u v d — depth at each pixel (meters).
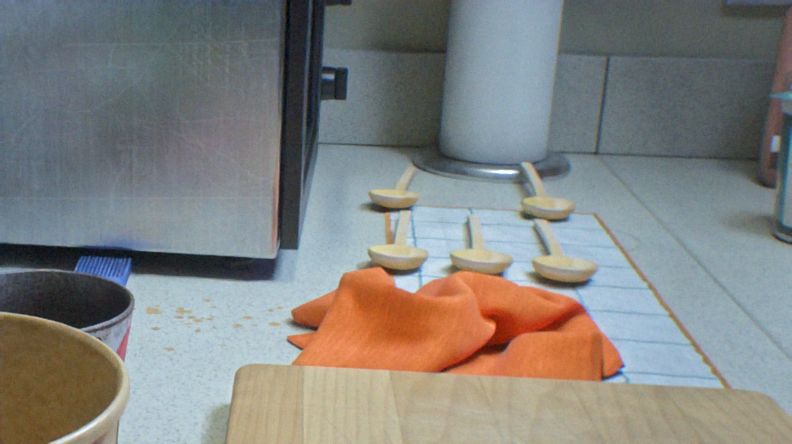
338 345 0.610
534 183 0.964
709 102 1.123
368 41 1.187
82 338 0.351
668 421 0.497
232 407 0.511
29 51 0.736
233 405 0.513
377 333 0.609
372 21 1.180
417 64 1.165
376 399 0.519
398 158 1.138
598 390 0.529
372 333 0.610
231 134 0.727
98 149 0.747
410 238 0.854
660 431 0.487
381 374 0.547
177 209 0.748
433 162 1.070
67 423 0.362
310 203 0.960
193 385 0.589
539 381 0.539
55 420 0.366
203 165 0.736
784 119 0.831
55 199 0.762
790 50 0.979
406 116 1.182
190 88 0.723
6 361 0.371
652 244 0.842
